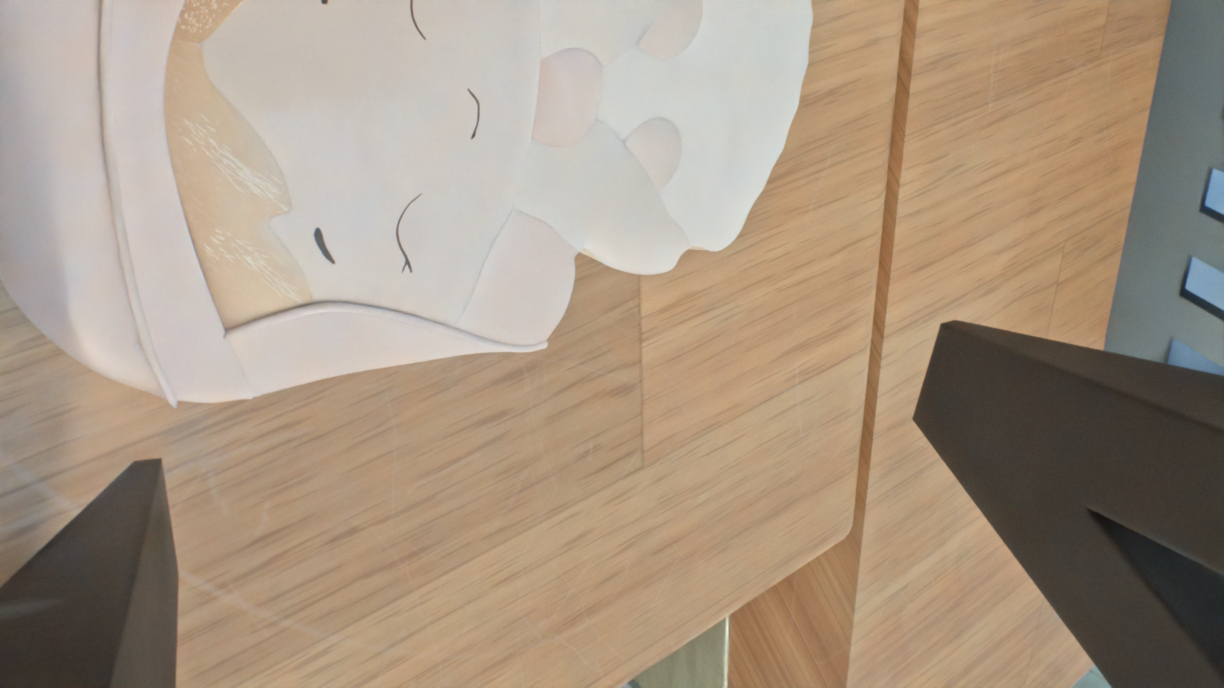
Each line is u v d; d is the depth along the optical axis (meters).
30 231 0.101
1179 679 0.079
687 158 0.151
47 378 0.116
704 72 0.147
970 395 0.092
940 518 0.261
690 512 0.197
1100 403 0.080
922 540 0.259
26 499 0.119
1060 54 0.219
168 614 0.070
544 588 0.179
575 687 0.195
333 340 0.126
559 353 0.162
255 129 0.111
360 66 0.115
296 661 0.152
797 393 0.204
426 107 0.122
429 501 0.157
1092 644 0.085
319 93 0.113
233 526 0.137
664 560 0.197
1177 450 0.075
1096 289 0.269
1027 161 0.226
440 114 0.123
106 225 0.105
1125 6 0.228
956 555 0.274
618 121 0.141
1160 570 0.080
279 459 0.138
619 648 0.199
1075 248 0.254
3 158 0.098
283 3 0.108
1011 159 0.222
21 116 0.097
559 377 0.164
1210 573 0.081
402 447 0.150
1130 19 0.231
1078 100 0.230
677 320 0.176
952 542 0.270
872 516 0.240
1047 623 0.333
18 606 0.055
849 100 0.183
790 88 0.159
